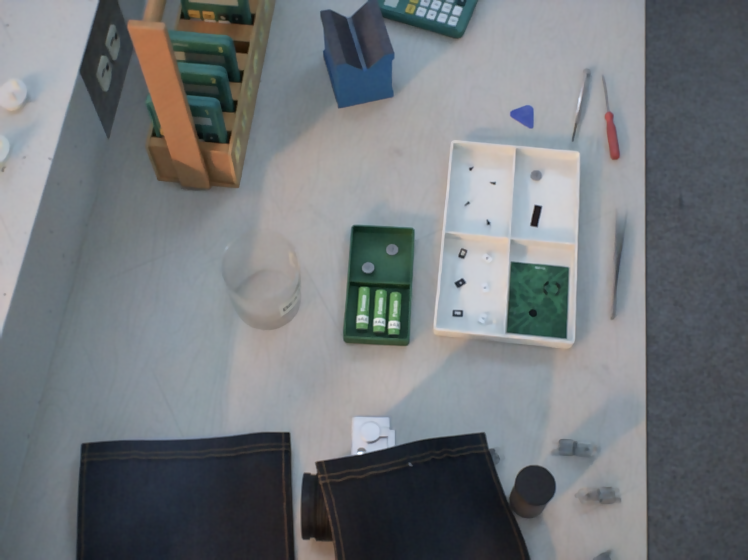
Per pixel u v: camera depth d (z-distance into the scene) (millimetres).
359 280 976
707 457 1688
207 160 997
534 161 1044
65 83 946
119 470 890
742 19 2083
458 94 1084
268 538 879
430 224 1015
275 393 939
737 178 1920
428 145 1056
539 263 993
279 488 895
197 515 884
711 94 2003
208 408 933
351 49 1033
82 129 978
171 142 956
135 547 867
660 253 1852
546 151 1036
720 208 1892
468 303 975
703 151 1946
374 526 795
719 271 1836
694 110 1987
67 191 954
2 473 869
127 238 1011
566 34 1117
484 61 1102
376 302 967
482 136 1060
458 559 848
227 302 980
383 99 1081
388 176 1040
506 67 1098
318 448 916
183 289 986
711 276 1831
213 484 899
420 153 1052
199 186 1024
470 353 955
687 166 1932
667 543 1627
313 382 944
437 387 941
